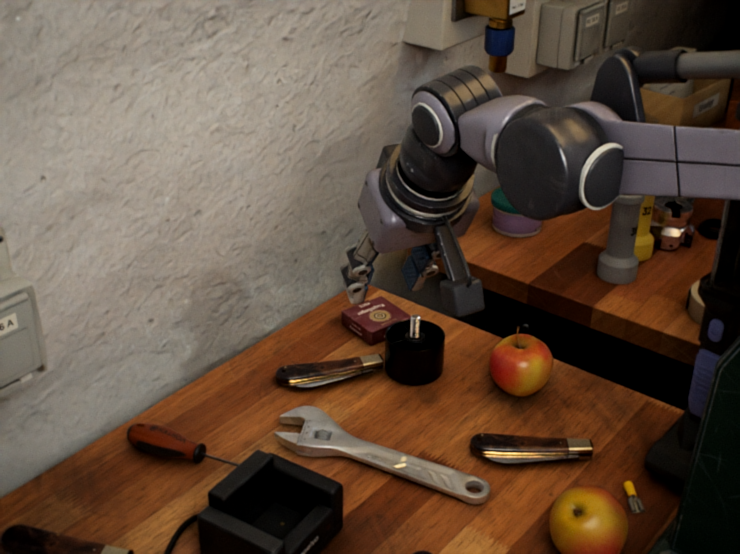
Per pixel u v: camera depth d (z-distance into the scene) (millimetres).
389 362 988
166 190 957
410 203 702
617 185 564
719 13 2076
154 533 804
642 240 1214
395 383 991
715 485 708
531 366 941
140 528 808
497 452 883
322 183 1185
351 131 1174
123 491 847
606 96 593
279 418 939
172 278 1030
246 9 936
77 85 820
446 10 1118
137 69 868
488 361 1027
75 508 828
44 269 879
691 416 864
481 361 1027
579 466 883
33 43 760
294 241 1182
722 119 1672
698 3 1934
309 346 1048
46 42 770
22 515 820
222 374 1001
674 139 525
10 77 760
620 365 1160
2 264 792
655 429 931
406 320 1014
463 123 617
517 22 1348
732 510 707
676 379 1119
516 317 1231
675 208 1263
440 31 1127
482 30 1191
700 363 837
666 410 957
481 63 1370
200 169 985
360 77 1136
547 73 1567
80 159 850
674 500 846
